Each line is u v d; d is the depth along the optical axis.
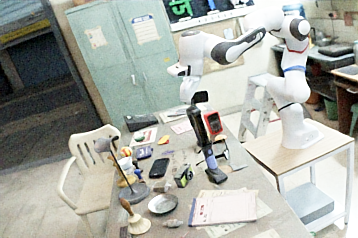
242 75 3.556
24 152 4.396
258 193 0.948
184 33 0.975
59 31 2.951
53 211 2.528
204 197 0.980
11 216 2.578
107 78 2.847
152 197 1.087
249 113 2.756
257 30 1.000
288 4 3.001
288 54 1.207
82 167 2.131
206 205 0.935
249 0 3.156
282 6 3.096
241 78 3.570
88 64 2.763
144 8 2.617
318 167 2.185
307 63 3.522
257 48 3.439
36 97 9.892
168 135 1.592
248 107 2.729
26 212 2.602
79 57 3.197
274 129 3.018
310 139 1.355
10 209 2.719
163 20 2.693
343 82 2.180
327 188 1.919
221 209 0.896
